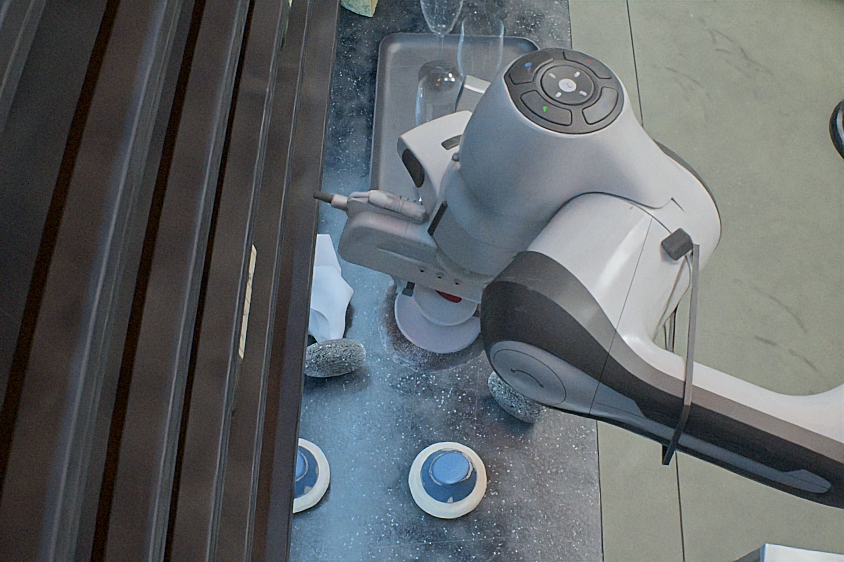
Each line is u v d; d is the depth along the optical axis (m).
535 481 1.059
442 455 1.007
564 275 0.507
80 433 0.303
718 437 0.487
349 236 0.708
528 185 0.547
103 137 0.353
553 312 0.495
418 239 0.691
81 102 0.376
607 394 0.505
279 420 0.754
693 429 0.491
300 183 0.863
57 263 0.326
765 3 2.665
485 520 1.036
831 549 1.906
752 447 0.479
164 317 0.443
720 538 1.917
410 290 0.787
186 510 0.512
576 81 0.525
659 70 2.521
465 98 0.721
